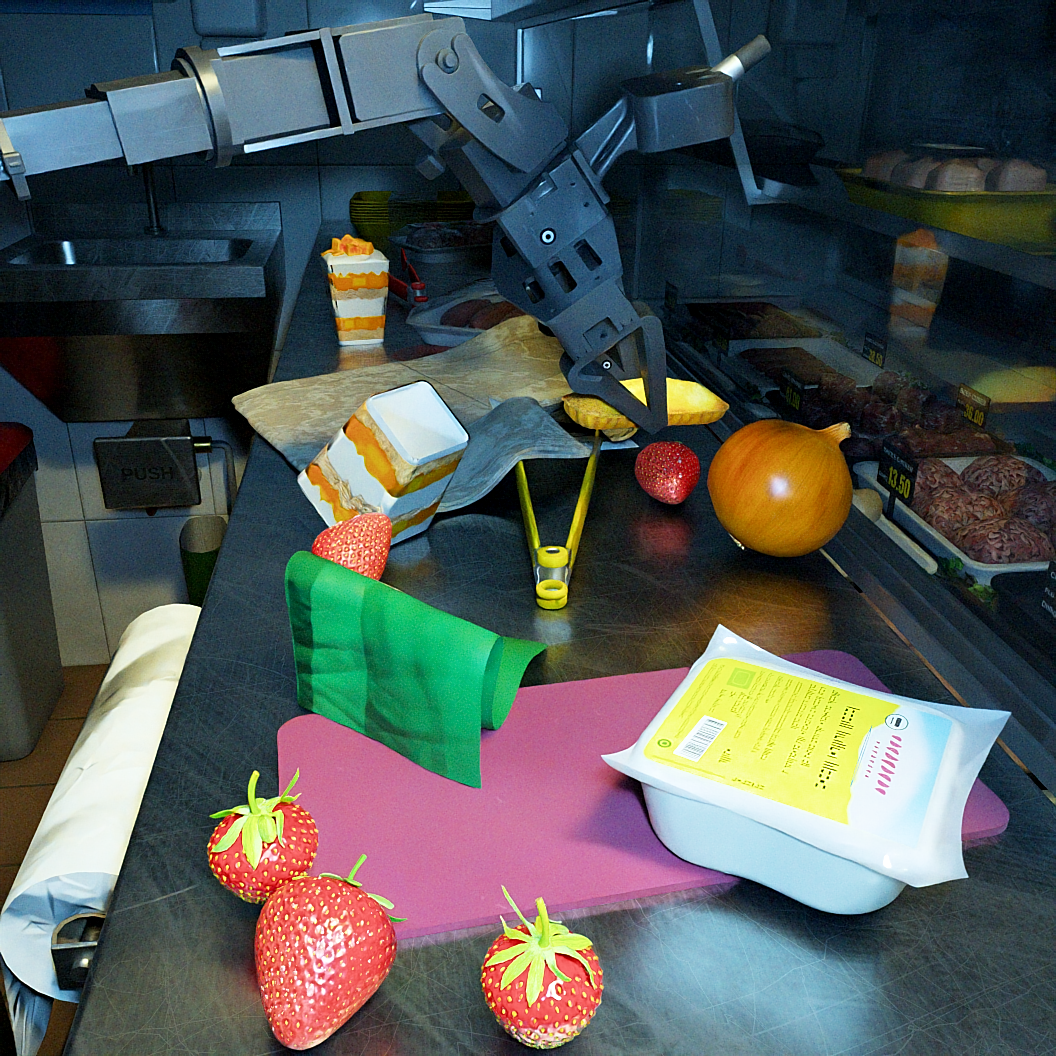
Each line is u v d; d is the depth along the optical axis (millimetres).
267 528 607
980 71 4350
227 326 1525
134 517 2014
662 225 1919
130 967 312
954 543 978
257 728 424
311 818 333
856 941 324
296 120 421
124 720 531
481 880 341
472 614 514
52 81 1685
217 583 542
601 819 369
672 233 1927
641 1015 298
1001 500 1066
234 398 845
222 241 1727
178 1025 293
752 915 333
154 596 2089
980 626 484
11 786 1775
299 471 692
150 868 350
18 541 1795
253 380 1654
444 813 372
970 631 492
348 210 1832
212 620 506
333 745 408
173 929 325
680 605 525
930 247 694
